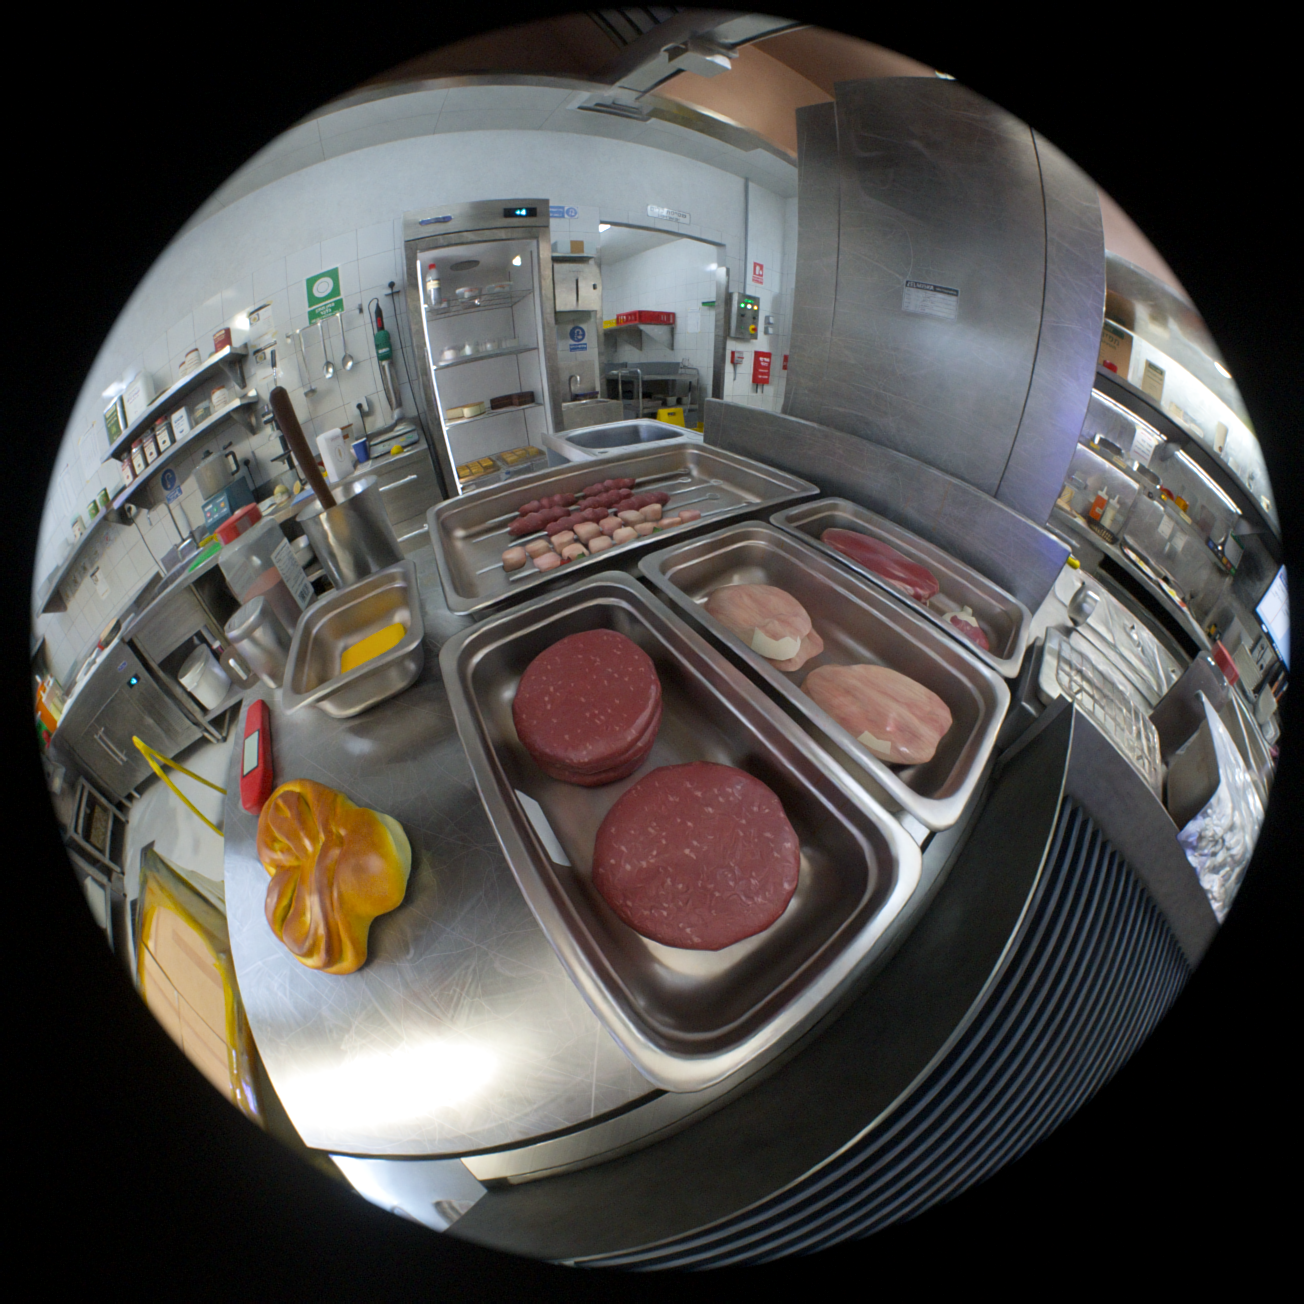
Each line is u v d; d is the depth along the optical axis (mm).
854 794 167
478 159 596
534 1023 123
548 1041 116
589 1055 111
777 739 206
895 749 222
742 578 408
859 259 313
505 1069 97
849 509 458
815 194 269
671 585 300
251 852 150
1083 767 166
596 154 834
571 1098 88
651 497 538
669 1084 72
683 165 1052
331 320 851
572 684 244
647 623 291
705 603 371
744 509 417
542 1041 115
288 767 219
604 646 265
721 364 2364
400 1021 103
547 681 247
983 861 155
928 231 200
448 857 193
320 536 295
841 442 460
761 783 188
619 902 150
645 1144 71
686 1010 126
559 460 1372
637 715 224
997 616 322
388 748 250
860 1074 67
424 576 438
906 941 157
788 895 144
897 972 132
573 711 231
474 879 185
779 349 2505
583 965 112
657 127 659
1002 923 89
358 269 752
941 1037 57
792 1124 55
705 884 152
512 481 518
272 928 95
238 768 202
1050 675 246
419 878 179
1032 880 93
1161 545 668
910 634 280
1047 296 133
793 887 147
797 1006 95
